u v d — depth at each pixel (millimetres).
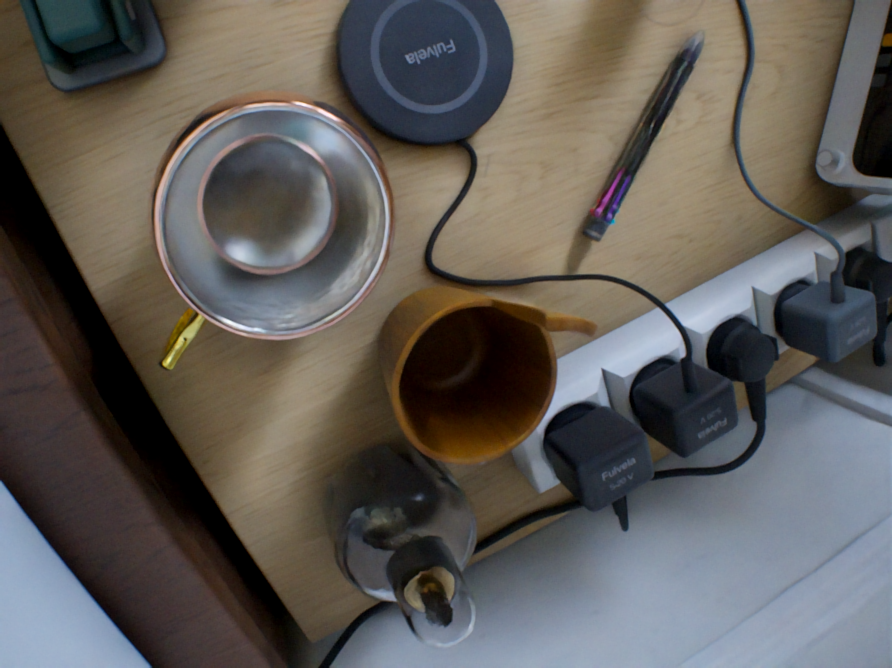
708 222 367
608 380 332
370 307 317
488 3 280
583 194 335
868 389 417
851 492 345
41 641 201
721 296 351
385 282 316
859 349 475
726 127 352
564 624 345
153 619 270
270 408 316
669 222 358
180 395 299
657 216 354
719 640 290
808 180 384
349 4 264
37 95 241
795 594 295
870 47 345
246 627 295
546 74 309
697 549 357
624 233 350
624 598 346
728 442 433
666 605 330
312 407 323
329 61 276
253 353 305
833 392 425
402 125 286
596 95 321
